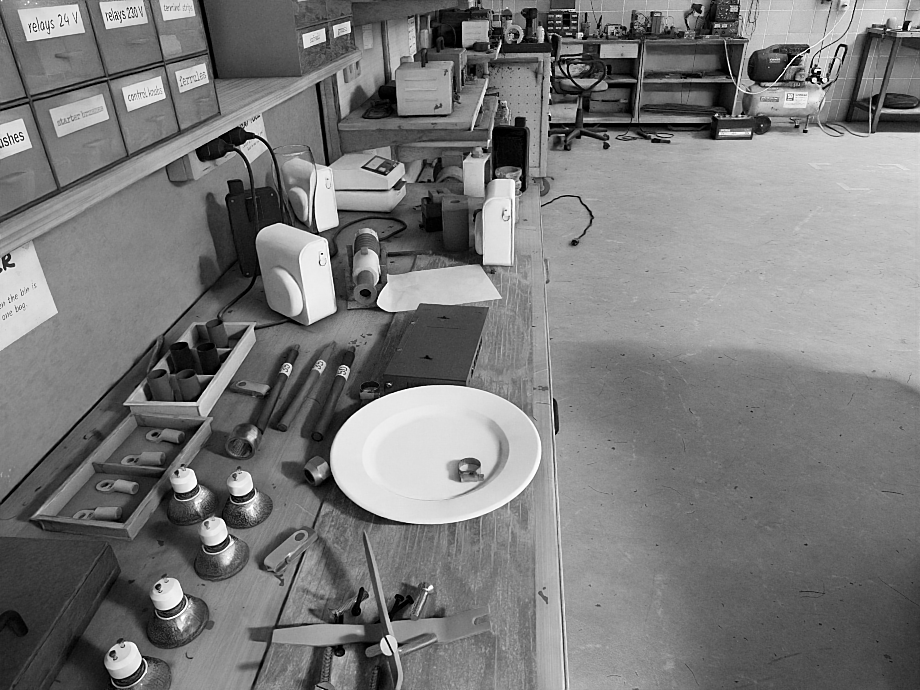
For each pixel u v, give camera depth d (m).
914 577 1.580
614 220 3.888
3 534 0.624
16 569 0.535
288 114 1.502
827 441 2.048
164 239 0.989
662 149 5.369
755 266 3.250
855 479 1.893
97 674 0.494
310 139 1.665
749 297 2.950
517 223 1.354
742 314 2.809
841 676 1.365
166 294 0.999
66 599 0.507
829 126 5.972
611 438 2.096
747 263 3.285
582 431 2.132
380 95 2.023
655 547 1.696
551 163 5.061
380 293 1.020
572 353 2.563
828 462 1.962
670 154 5.220
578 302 2.950
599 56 6.099
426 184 1.621
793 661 1.401
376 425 0.733
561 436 2.112
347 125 1.731
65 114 0.532
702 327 2.717
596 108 6.126
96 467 0.691
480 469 0.668
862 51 5.906
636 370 2.443
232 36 1.085
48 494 0.673
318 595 0.553
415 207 1.427
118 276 0.876
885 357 2.472
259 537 0.615
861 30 5.818
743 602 1.539
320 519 0.631
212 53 1.124
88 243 0.811
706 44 5.957
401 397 0.772
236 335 0.942
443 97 1.727
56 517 0.613
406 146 2.550
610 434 2.114
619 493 1.876
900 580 1.575
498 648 0.505
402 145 2.550
